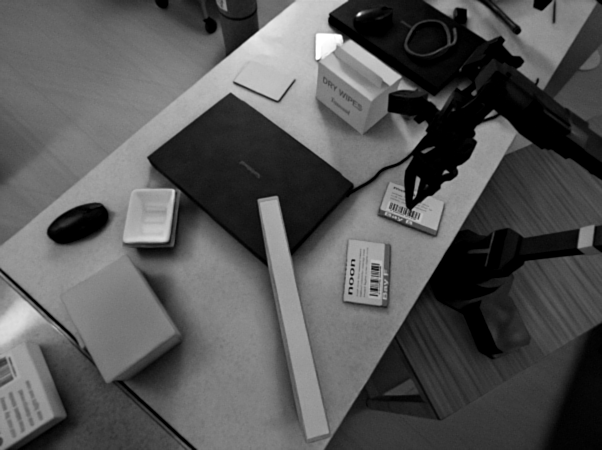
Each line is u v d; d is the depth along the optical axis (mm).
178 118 865
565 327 852
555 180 1019
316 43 985
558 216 972
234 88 913
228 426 616
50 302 677
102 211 733
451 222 800
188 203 777
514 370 805
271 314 696
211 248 741
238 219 738
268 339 677
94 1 2295
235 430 614
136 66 2102
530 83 448
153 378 637
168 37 2211
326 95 880
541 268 908
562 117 425
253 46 976
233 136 819
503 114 452
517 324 792
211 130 821
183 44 2195
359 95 795
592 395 1537
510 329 787
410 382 1382
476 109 468
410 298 726
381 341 689
